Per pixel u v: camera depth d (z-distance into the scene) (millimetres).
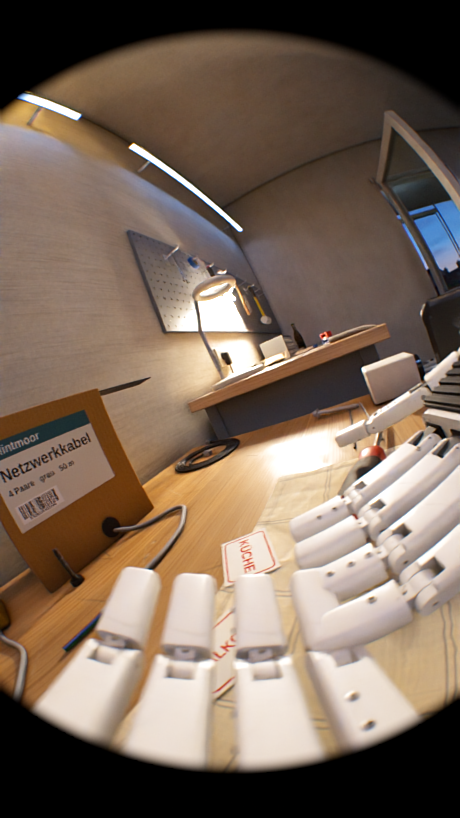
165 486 416
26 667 54
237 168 1553
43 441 224
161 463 577
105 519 257
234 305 1348
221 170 1530
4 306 313
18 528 162
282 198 1865
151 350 674
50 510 202
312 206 1784
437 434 90
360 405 400
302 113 945
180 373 760
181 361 783
